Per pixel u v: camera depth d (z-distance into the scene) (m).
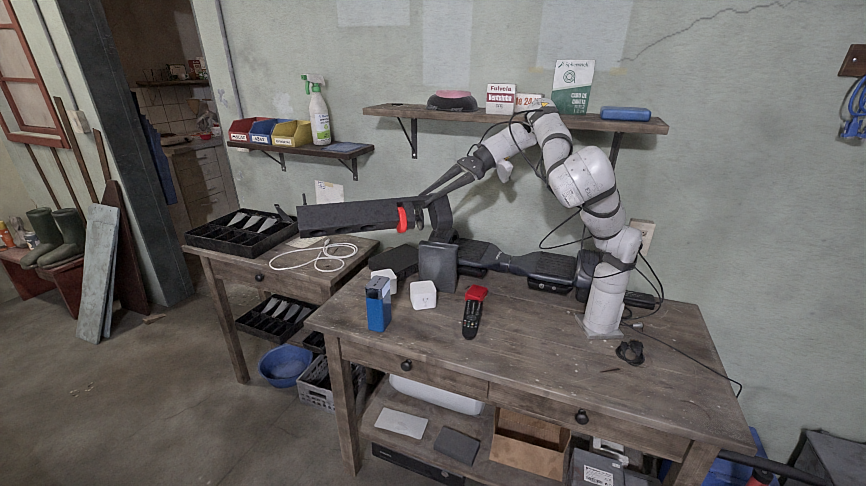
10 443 1.680
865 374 1.215
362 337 1.130
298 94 1.541
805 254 1.138
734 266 1.222
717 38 1.008
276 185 1.789
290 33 1.442
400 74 1.355
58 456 1.628
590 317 1.141
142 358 2.163
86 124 2.096
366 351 1.217
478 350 1.085
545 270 1.261
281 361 2.132
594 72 1.140
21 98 2.439
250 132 1.501
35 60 2.041
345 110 1.494
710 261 1.242
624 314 1.249
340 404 1.380
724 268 1.235
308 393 1.834
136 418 1.803
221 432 1.741
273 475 1.564
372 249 1.640
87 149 2.202
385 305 1.133
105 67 2.030
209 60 1.630
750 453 0.825
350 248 1.618
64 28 1.863
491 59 1.227
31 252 2.301
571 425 1.039
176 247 2.580
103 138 2.107
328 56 1.426
